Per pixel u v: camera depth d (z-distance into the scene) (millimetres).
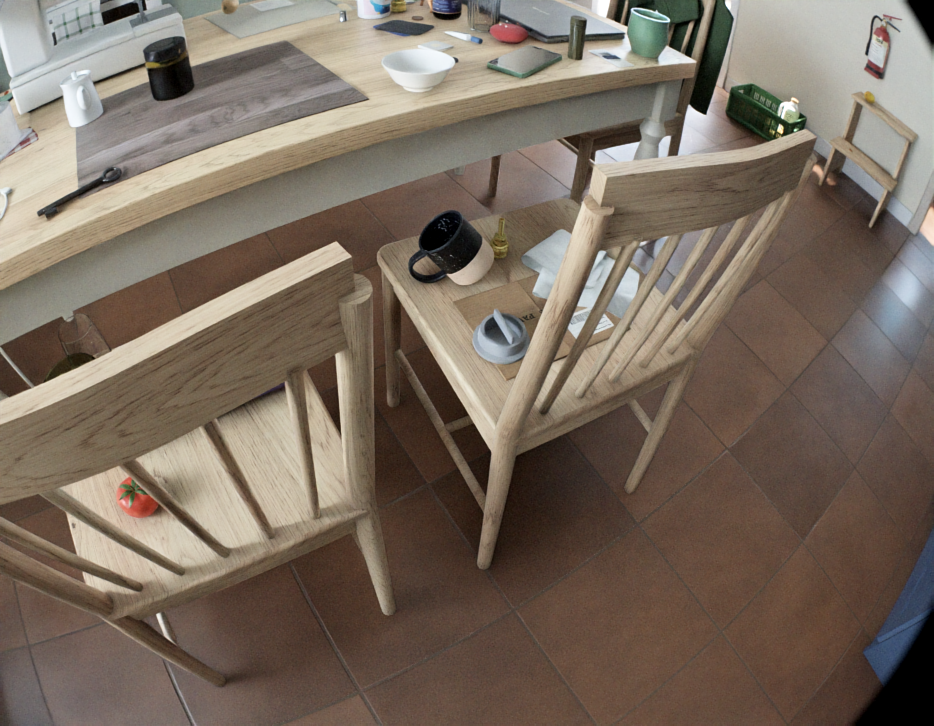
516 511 1126
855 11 1573
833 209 1877
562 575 1020
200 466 716
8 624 909
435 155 868
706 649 859
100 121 802
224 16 1171
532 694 856
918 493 966
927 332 1369
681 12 1224
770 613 878
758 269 1606
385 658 927
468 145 886
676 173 411
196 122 752
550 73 839
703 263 1626
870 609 798
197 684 878
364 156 806
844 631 786
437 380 1366
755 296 1521
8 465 284
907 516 932
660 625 916
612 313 860
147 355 292
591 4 3305
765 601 900
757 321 1450
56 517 1114
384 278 1015
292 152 698
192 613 983
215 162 670
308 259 339
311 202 816
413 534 1104
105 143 741
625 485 1132
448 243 839
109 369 286
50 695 810
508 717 828
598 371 704
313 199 814
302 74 846
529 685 869
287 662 921
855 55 1722
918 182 1662
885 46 1454
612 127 1310
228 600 1007
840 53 1808
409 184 1926
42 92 882
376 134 741
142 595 588
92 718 792
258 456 727
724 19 1145
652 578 990
